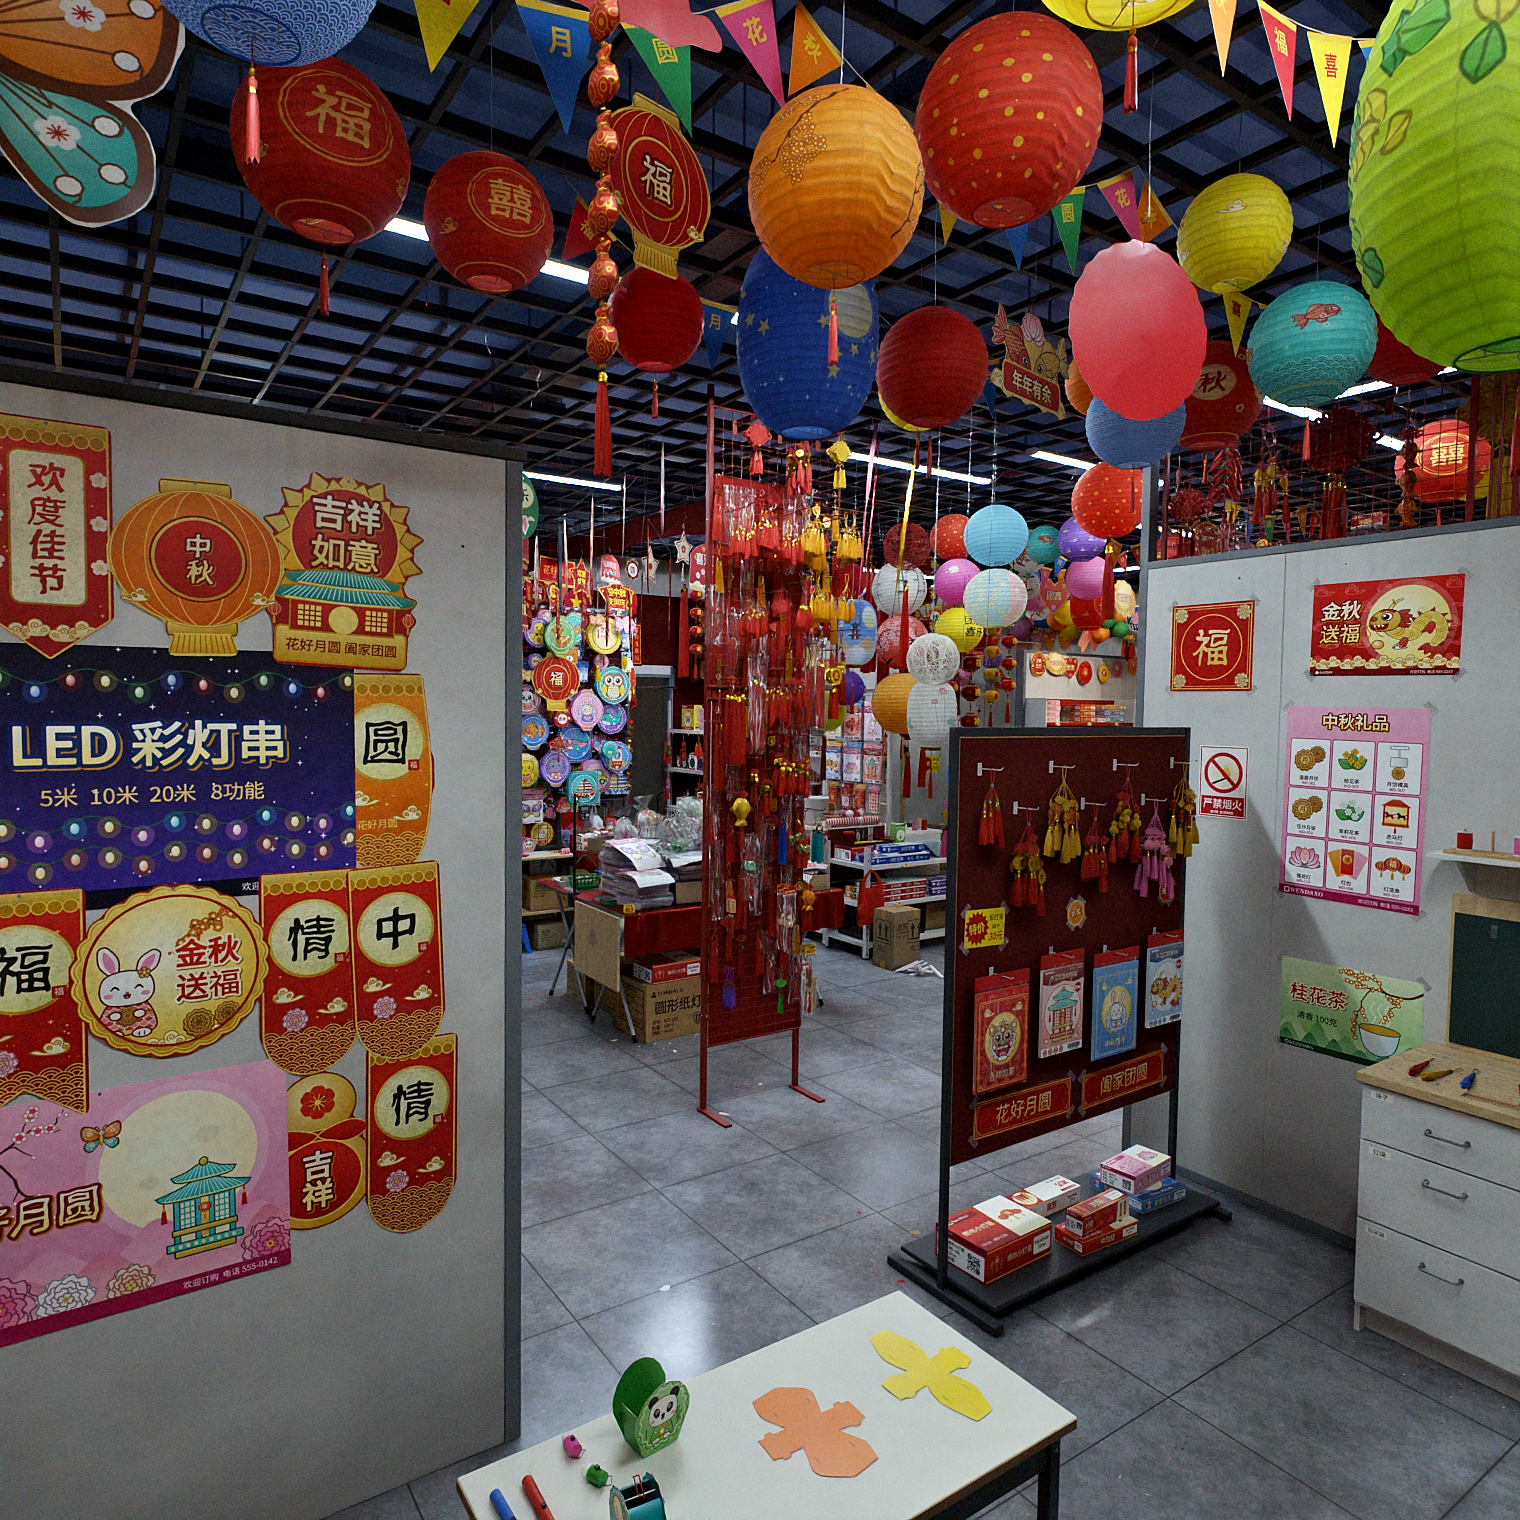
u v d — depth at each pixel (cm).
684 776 1013.2
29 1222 195.0
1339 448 370.4
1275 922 371.1
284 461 214.4
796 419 237.1
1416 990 332.3
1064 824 331.0
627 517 717.0
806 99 158.5
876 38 365.7
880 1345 177.1
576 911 584.0
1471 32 96.3
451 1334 244.3
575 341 404.9
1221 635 386.5
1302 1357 291.5
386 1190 233.5
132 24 161.6
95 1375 202.7
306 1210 223.8
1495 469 328.0
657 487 671.6
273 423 213.1
